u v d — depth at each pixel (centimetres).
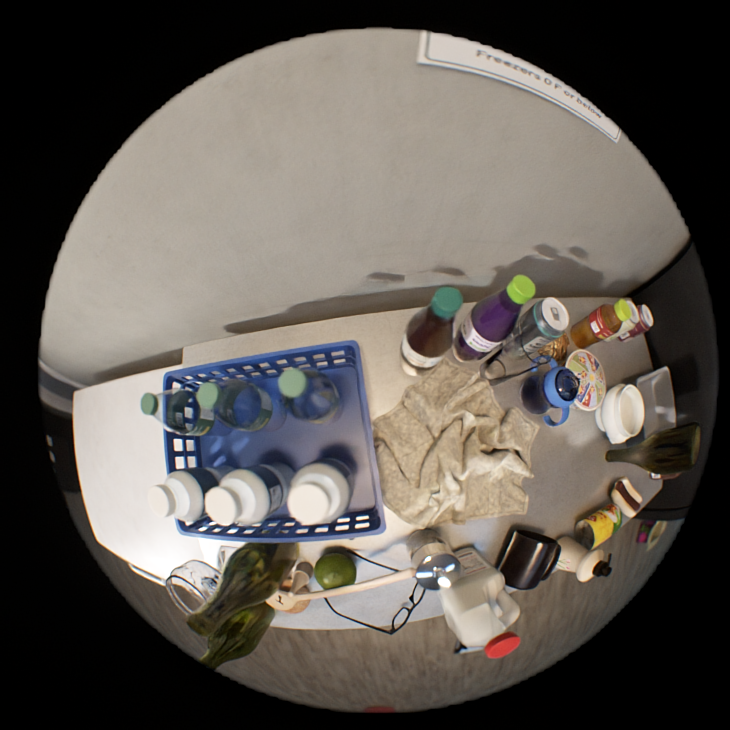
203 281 38.4
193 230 27.4
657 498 43.7
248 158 20.4
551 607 103.1
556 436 45.6
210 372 39.9
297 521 38.7
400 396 46.9
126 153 9.4
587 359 43.2
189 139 14.5
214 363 37.2
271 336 49.0
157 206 20.8
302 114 16.9
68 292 21.5
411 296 58.1
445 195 30.8
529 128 18.5
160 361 64.7
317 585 37.8
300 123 18.0
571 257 46.3
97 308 31.7
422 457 42.1
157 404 25.3
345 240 37.6
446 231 38.3
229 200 25.1
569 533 40.3
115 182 12.5
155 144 12.1
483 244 42.1
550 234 39.1
